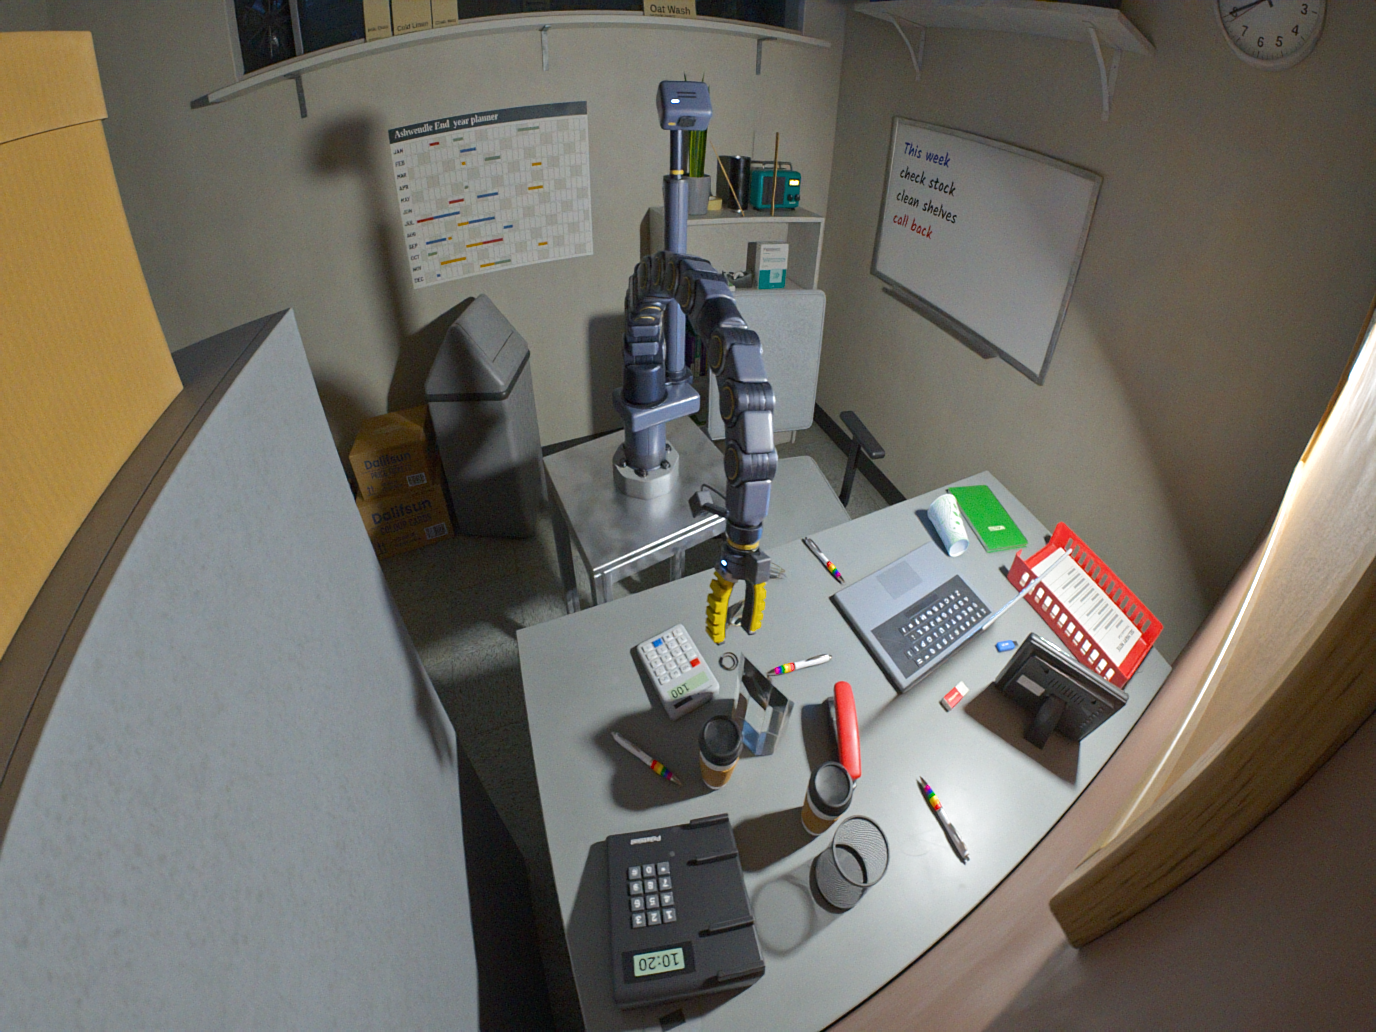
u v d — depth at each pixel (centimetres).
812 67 194.5
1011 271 144.3
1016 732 73.8
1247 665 14.0
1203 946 5.9
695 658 84.5
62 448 16.8
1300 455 64.7
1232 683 14.9
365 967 31.4
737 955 48.9
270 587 32.7
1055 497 145.0
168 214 121.4
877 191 199.6
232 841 20.9
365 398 197.5
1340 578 7.5
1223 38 57.9
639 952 49.6
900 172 182.4
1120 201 100.8
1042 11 86.5
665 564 207.1
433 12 134.4
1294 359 63.0
